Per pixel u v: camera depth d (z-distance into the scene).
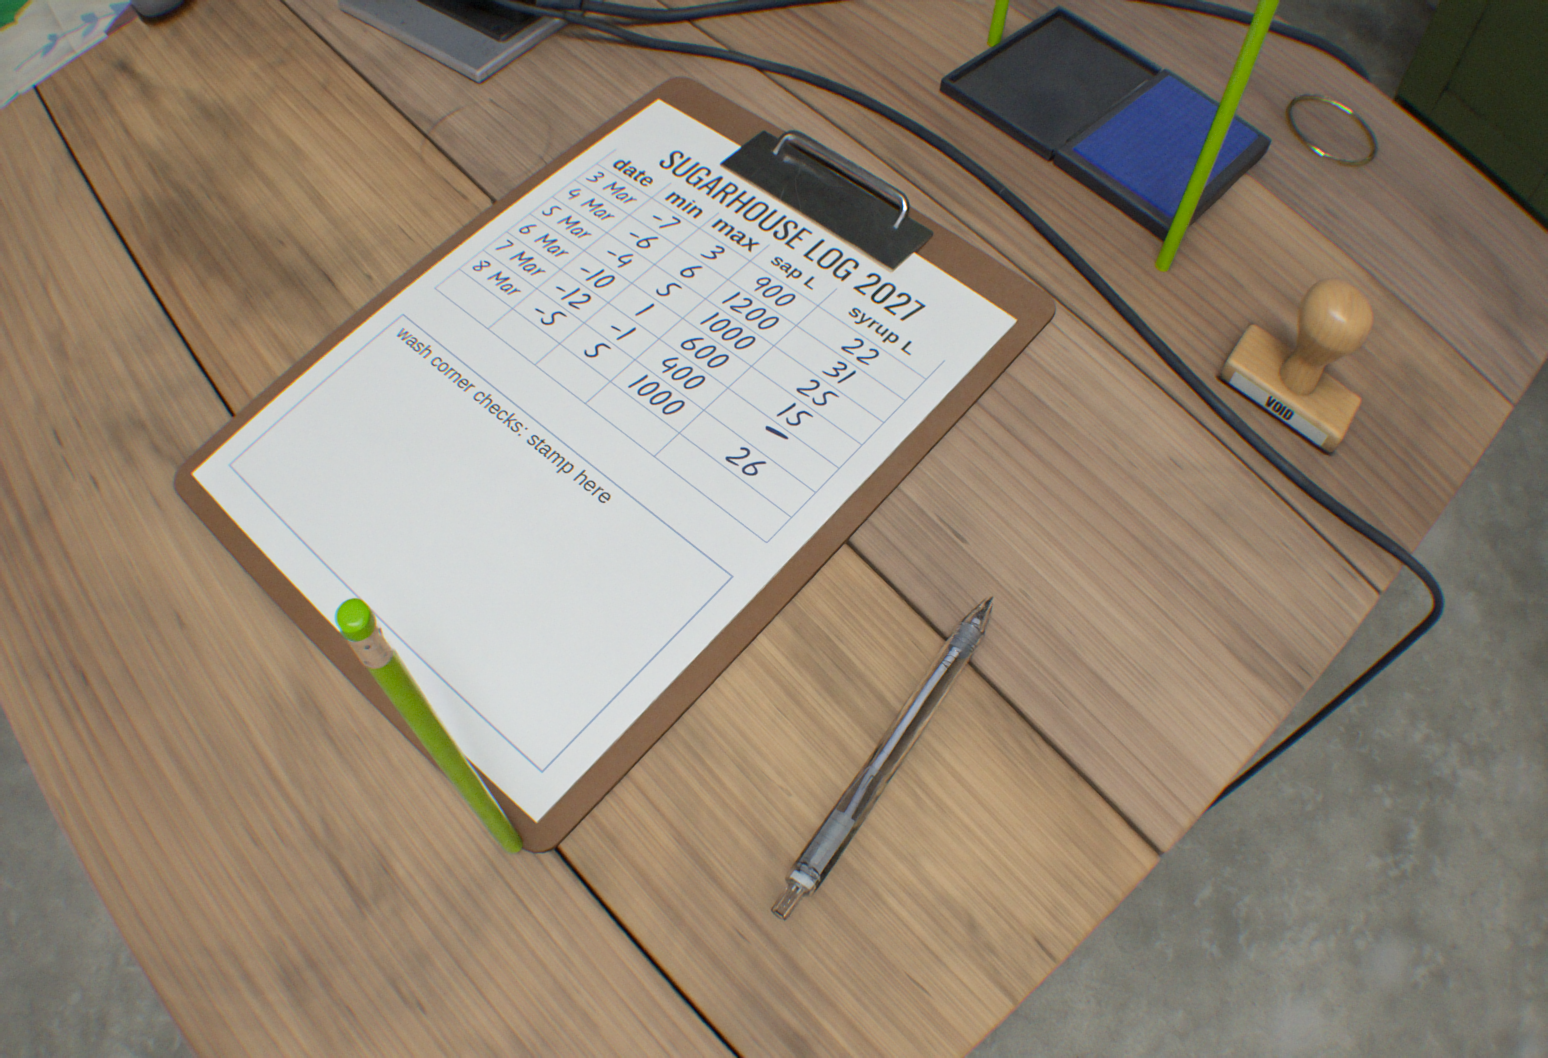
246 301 0.500
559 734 0.407
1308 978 1.092
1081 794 0.408
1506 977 1.082
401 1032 0.360
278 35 0.594
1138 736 0.419
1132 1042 1.065
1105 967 1.102
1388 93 1.774
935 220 0.532
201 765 0.400
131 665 0.416
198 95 0.571
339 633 0.424
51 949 1.050
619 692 0.415
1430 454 0.484
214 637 0.424
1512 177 1.535
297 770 0.401
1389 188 0.567
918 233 0.517
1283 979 1.093
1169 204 0.528
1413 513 0.469
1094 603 0.444
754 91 0.570
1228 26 0.625
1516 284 0.542
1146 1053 1.059
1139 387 0.492
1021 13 0.618
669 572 0.438
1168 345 0.504
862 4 0.610
